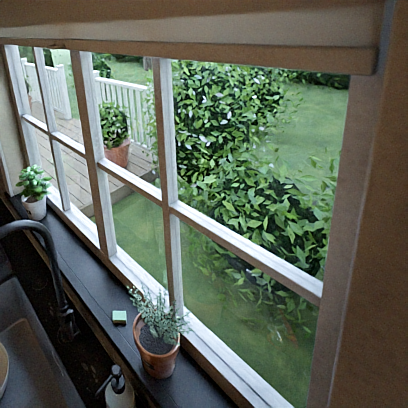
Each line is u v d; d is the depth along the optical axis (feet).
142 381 2.171
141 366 2.259
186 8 1.361
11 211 5.049
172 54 1.452
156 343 2.174
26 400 3.246
